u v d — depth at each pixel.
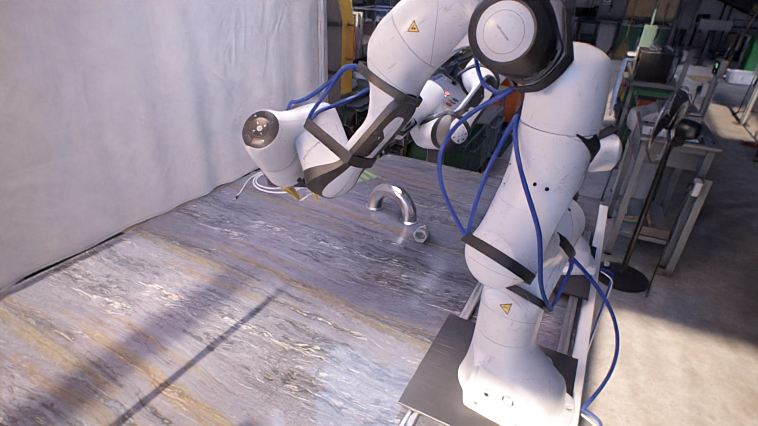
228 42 1.568
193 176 1.574
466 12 0.594
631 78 4.439
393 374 0.929
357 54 7.114
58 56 1.101
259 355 0.960
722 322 2.507
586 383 2.081
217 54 1.531
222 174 1.710
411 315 1.095
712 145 2.588
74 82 1.150
